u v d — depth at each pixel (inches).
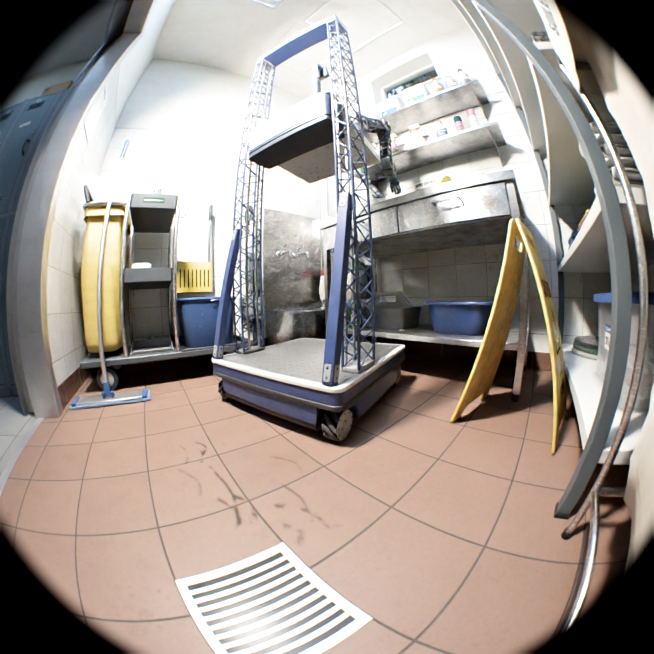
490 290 46.79
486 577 5.67
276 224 76.87
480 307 35.33
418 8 24.87
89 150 24.38
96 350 31.38
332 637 3.85
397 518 12.76
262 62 32.54
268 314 73.58
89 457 13.75
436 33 34.75
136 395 31.00
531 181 34.71
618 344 6.25
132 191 44.94
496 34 8.48
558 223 32.09
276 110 71.94
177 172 52.90
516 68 12.80
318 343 46.12
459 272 52.34
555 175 21.36
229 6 22.35
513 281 23.34
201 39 33.81
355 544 10.79
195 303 44.91
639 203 3.68
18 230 12.39
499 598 3.70
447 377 42.69
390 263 67.67
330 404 22.49
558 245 32.08
